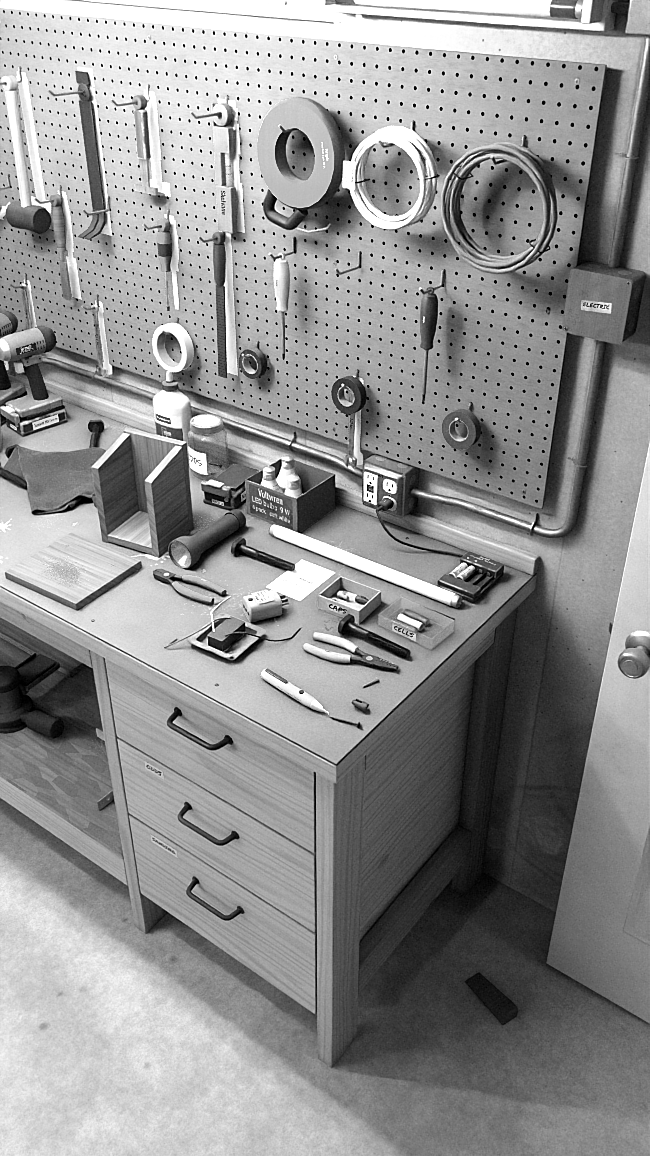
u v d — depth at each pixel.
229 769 1.800
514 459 1.860
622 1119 2.002
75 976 2.263
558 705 2.099
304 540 2.028
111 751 2.043
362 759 1.683
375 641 1.769
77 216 2.277
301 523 2.084
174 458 1.969
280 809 1.758
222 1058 2.105
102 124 2.105
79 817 2.328
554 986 2.240
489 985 2.226
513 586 1.931
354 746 1.572
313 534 2.088
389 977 2.258
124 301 2.311
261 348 2.118
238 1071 2.082
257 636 1.763
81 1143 1.966
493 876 2.479
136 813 2.100
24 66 2.166
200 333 2.208
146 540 2.032
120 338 2.378
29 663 2.643
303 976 1.980
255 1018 2.178
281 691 1.680
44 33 2.089
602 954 2.143
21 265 2.478
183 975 2.264
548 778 2.213
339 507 2.178
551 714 2.122
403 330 1.880
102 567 1.959
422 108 1.660
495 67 1.558
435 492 2.040
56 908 2.413
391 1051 2.116
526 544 1.961
